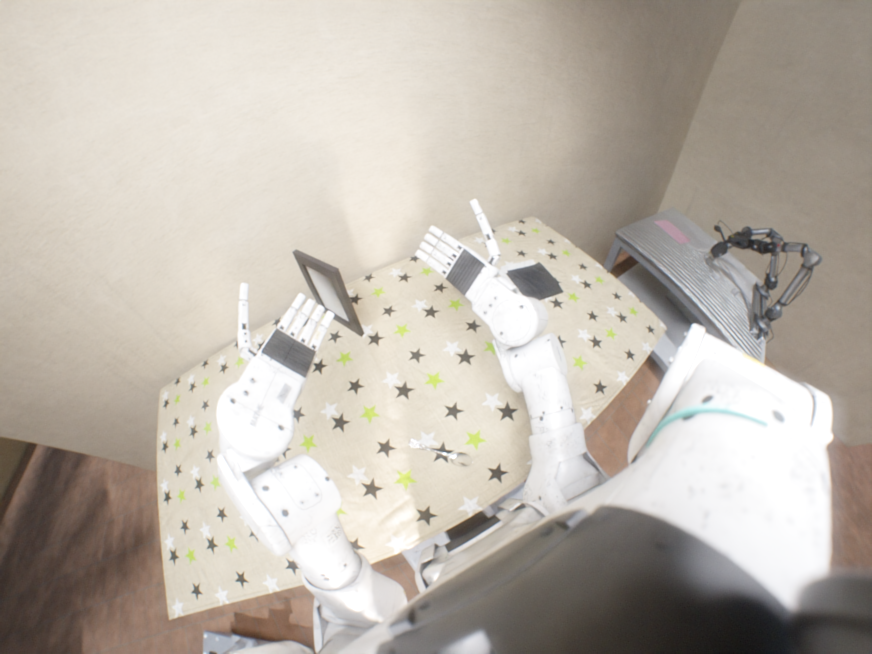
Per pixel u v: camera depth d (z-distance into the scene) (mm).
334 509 203
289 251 638
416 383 593
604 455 1118
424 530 391
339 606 158
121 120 151
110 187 199
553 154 873
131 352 418
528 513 277
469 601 60
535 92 610
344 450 493
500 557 89
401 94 475
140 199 262
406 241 855
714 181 1324
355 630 160
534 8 346
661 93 797
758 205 1014
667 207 2004
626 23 416
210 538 301
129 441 535
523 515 270
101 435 418
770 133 665
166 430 452
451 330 682
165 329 484
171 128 227
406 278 806
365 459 483
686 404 92
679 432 79
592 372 589
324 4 215
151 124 194
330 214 637
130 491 739
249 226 512
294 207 560
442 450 497
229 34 175
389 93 459
